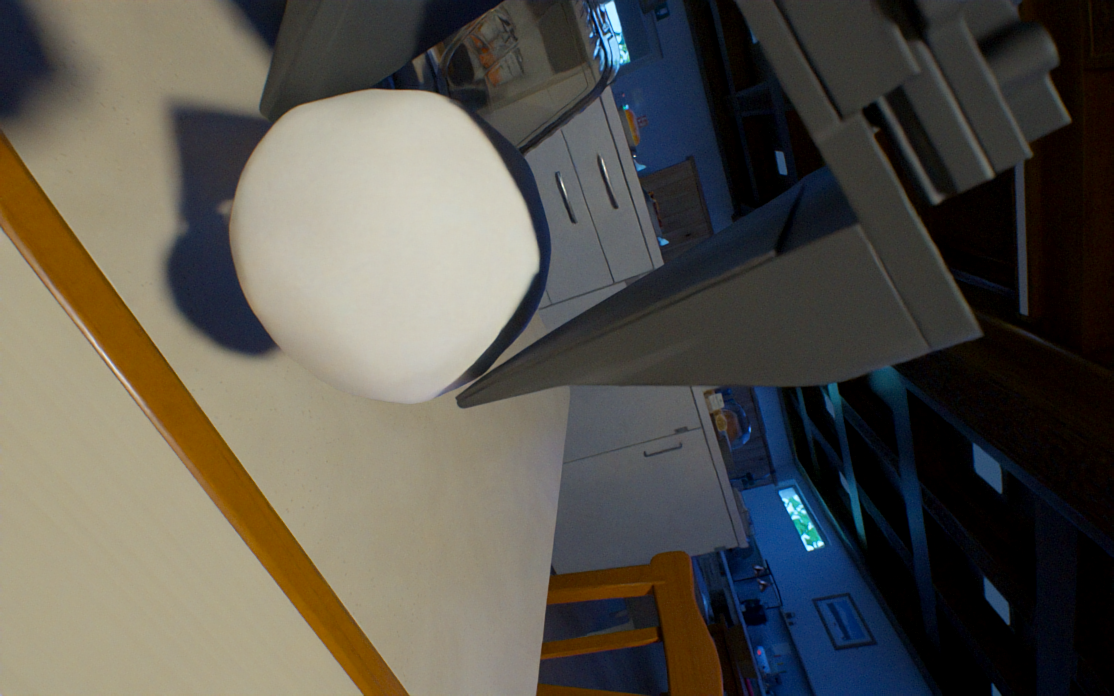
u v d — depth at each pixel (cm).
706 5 623.5
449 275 8.8
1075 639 286.7
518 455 59.8
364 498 31.0
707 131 724.6
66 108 20.7
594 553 240.5
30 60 19.9
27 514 14.6
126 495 17.3
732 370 7.3
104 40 23.4
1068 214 205.7
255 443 24.6
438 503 39.2
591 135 167.3
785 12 5.5
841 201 7.5
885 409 509.6
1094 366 205.3
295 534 25.2
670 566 90.1
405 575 32.5
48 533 15.0
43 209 17.6
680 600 83.5
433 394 11.0
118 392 18.1
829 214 7.1
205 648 18.2
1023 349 241.0
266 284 8.7
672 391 202.2
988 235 284.7
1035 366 236.7
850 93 5.5
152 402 19.2
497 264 9.4
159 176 24.0
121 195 21.9
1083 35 175.3
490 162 9.5
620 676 331.2
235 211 9.0
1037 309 235.3
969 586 445.4
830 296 6.3
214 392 23.3
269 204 8.5
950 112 5.6
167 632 17.2
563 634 257.2
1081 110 185.9
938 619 495.6
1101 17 165.5
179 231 24.1
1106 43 168.1
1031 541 333.9
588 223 178.8
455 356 9.8
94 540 16.0
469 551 41.5
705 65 661.3
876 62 5.3
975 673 493.3
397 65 10.9
